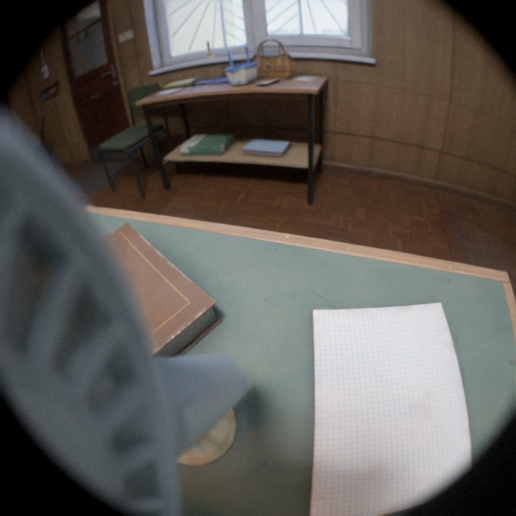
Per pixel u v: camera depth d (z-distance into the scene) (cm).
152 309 24.8
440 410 16.8
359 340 23.6
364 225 152.4
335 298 28.4
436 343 21.8
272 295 29.5
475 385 18.0
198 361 9.7
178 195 191.8
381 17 110.8
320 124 171.9
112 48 169.0
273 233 36.7
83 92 209.6
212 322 27.0
